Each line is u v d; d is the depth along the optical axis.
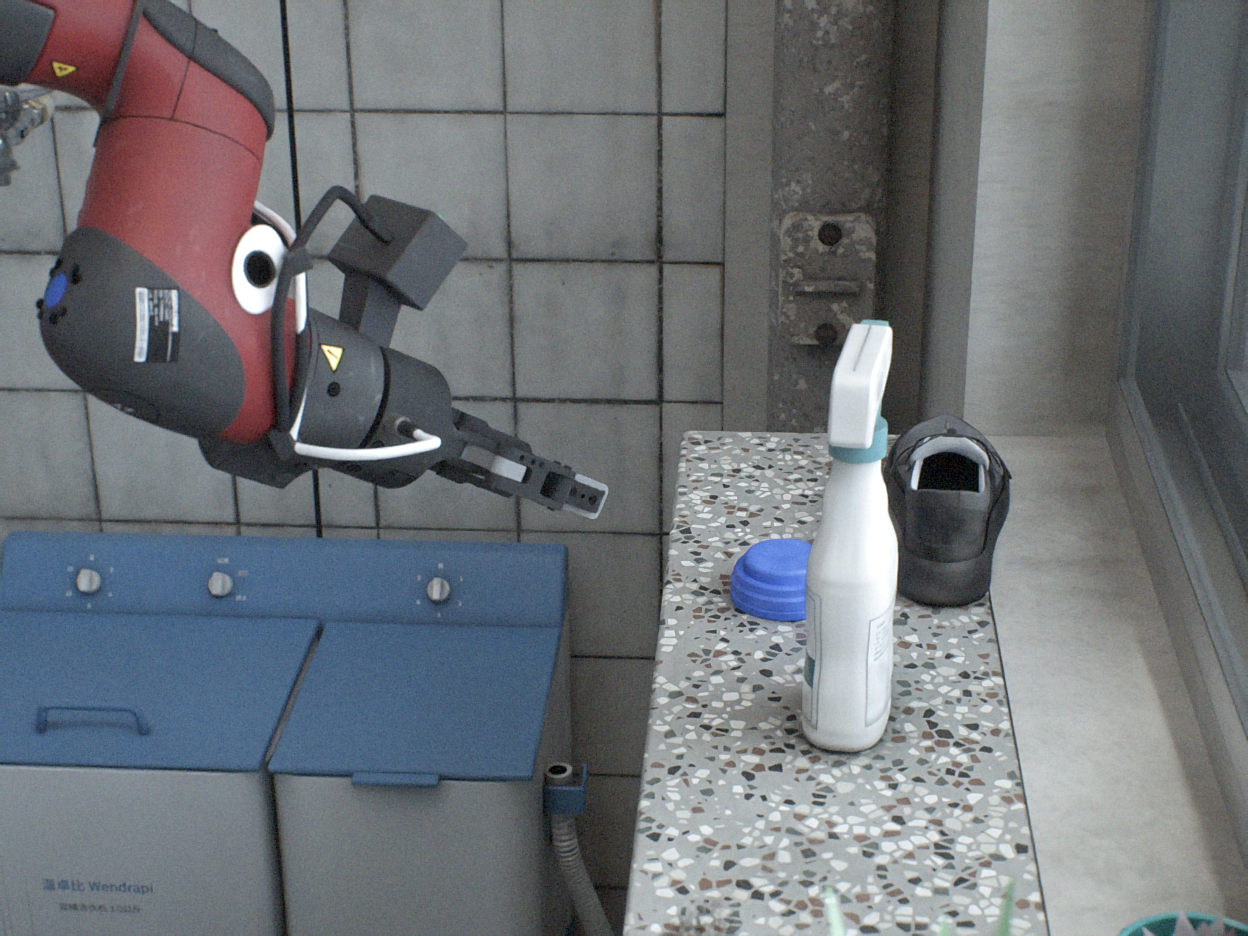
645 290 2.200
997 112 1.593
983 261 1.641
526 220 2.178
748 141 2.128
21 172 2.195
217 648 2.199
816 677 1.260
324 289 2.224
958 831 1.202
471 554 2.260
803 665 1.372
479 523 2.324
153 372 1.078
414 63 2.119
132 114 1.100
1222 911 1.133
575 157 2.147
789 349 2.084
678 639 1.404
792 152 2.004
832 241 1.995
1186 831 1.200
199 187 1.093
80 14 1.077
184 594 2.273
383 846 2.024
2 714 2.087
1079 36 1.565
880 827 1.206
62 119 2.168
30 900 2.079
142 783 2.014
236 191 1.111
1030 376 1.677
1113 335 1.658
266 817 2.044
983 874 1.164
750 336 2.213
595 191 2.160
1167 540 1.392
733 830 1.205
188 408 1.101
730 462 1.656
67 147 2.180
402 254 1.161
